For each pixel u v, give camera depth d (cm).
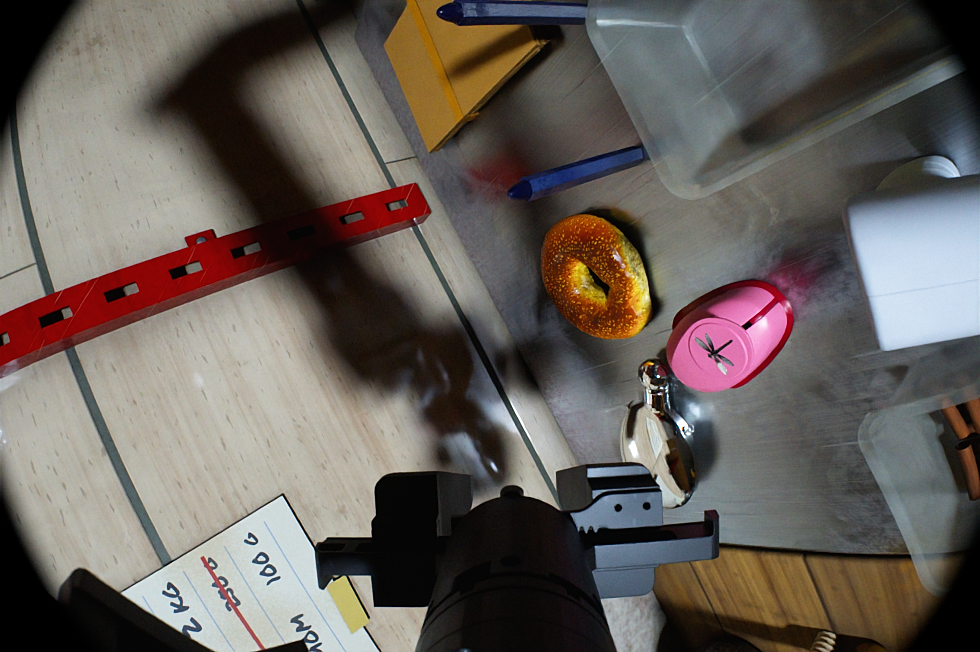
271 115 45.0
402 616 37.7
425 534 19.5
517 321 48.7
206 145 41.0
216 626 30.8
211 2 45.0
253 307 39.3
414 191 47.6
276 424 37.5
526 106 36.6
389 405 42.6
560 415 49.2
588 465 20.5
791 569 33.3
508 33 32.9
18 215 31.4
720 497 36.4
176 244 37.5
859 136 20.8
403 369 44.3
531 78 35.1
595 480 20.1
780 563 33.9
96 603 6.4
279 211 42.8
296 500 36.6
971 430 19.9
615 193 33.4
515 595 11.0
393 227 46.3
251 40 46.2
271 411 37.6
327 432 39.3
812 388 27.5
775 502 32.5
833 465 28.0
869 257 10.6
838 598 30.6
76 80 36.2
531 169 38.9
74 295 30.5
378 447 41.0
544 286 39.4
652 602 47.8
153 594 29.4
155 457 32.5
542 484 47.9
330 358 41.3
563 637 9.6
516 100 37.2
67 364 31.1
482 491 44.5
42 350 28.9
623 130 31.0
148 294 33.2
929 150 18.6
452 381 46.4
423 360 45.5
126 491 31.0
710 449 35.5
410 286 47.1
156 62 40.5
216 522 33.3
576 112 33.3
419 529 19.5
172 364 34.9
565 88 33.1
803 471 29.8
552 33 32.0
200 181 39.9
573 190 36.3
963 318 9.4
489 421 47.1
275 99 45.7
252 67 45.4
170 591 30.1
